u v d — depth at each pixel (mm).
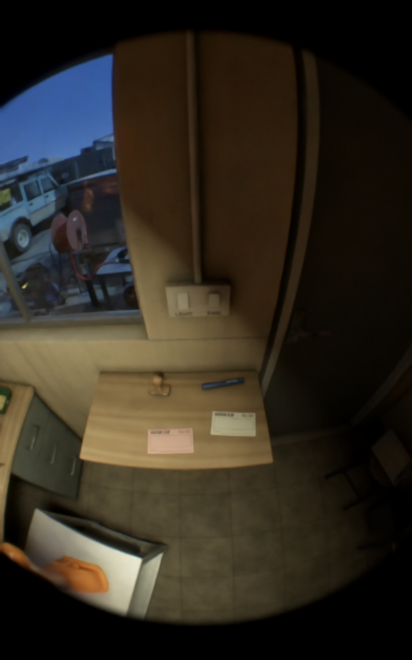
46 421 964
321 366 941
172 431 625
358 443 1298
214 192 415
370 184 426
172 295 546
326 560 687
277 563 758
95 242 2731
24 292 2125
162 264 524
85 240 1969
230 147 349
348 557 645
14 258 4280
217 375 774
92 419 644
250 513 1055
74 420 1109
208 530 984
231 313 625
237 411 672
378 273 620
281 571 704
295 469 1245
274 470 1260
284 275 610
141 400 704
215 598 589
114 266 1940
